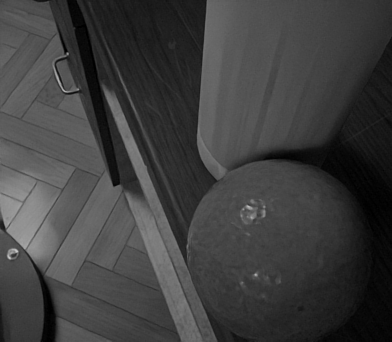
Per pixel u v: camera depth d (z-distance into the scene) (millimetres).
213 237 184
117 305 1121
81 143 1316
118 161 1056
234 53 174
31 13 1526
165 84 296
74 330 1092
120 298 1128
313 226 173
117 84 298
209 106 217
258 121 197
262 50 163
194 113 287
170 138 278
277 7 146
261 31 157
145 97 291
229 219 181
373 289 242
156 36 313
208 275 185
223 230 182
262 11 150
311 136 205
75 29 715
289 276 170
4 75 1411
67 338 1083
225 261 179
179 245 269
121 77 297
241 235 176
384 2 143
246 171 196
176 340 1090
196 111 287
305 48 156
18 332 1036
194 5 327
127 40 311
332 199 182
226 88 193
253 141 210
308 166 198
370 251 186
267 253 172
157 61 304
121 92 295
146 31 315
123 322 1104
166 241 684
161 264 1069
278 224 173
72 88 1398
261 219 176
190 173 268
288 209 176
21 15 1520
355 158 277
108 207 1232
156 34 314
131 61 303
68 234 1195
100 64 781
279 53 161
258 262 172
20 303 1064
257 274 172
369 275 185
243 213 180
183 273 664
